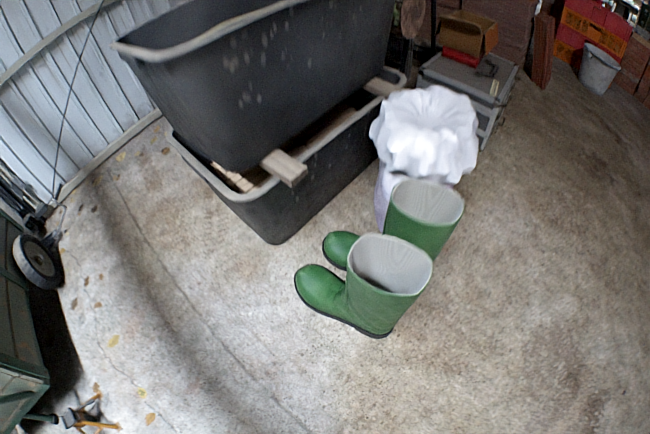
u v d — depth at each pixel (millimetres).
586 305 566
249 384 625
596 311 544
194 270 828
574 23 1142
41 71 761
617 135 936
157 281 820
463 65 896
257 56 404
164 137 1257
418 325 659
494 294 663
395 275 491
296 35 432
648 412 257
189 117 458
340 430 538
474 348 596
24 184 901
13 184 837
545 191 818
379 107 748
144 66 419
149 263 861
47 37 673
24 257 662
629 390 351
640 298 497
